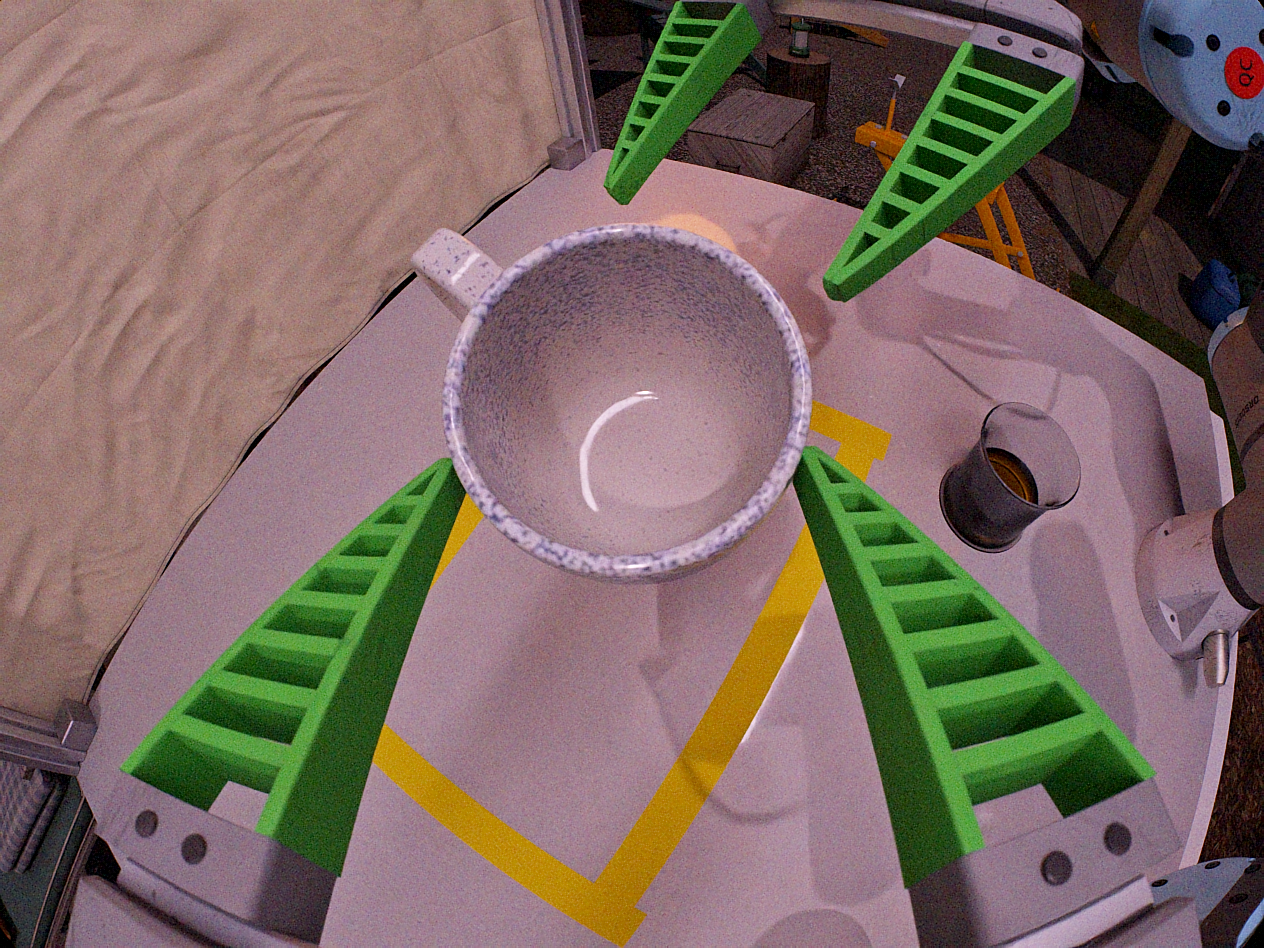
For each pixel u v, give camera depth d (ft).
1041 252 5.593
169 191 0.927
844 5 0.408
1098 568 1.008
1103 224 5.986
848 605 0.281
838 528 0.303
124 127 0.715
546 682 1.065
